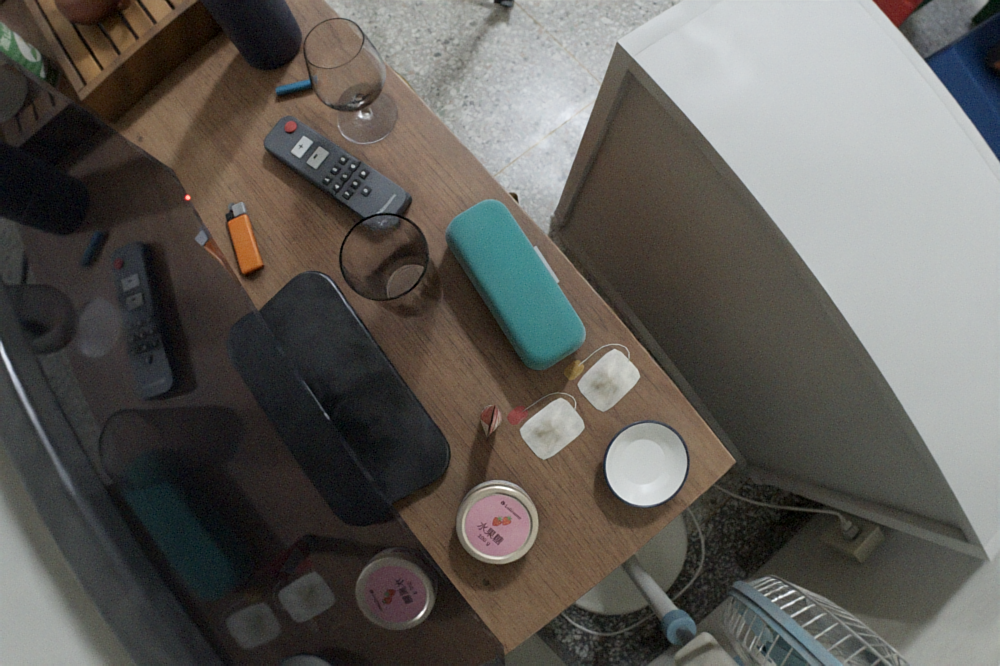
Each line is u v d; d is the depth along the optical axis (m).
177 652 0.153
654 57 0.563
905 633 0.692
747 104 0.559
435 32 1.368
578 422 0.543
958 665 0.568
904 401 0.532
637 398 0.546
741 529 1.264
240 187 0.564
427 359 0.549
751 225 0.624
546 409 0.544
